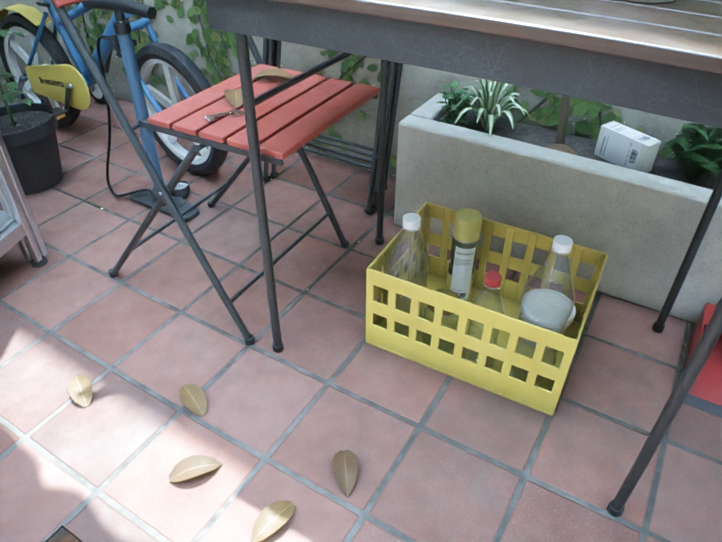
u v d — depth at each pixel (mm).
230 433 1024
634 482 840
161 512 902
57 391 1094
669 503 916
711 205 1035
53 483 938
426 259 1364
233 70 1884
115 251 1458
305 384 1116
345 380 1124
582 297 1326
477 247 1195
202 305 1296
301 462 978
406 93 1595
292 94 1109
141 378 1123
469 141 1306
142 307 1289
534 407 1066
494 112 1365
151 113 1756
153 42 1557
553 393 1023
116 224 1557
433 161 1385
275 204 1641
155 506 910
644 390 1105
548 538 872
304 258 1439
